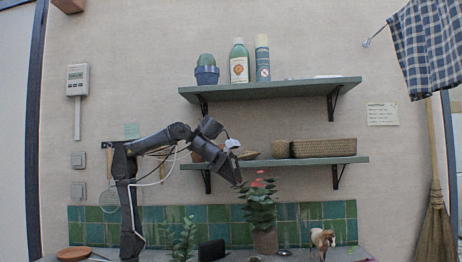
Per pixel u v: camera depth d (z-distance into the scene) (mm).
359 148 1109
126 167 873
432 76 683
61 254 1033
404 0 1143
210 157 835
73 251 1083
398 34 851
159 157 1133
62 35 1283
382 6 1150
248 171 1142
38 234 1217
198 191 1154
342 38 1154
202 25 1217
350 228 1076
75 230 1181
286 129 1143
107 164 1152
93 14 1276
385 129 1105
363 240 1076
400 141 1095
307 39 1168
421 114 1096
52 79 1266
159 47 1226
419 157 1082
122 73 1232
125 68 1233
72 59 1265
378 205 1082
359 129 1116
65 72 1262
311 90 1041
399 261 1053
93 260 1003
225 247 1115
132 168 908
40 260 972
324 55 1155
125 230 862
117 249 1143
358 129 1116
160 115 1198
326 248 851
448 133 1078
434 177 1025
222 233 1122
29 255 1213
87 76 1229
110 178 1148
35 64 1296
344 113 1127
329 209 1091
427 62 722
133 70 1228
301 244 1089
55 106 1252
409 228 1061
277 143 1027
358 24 1153
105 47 1252
